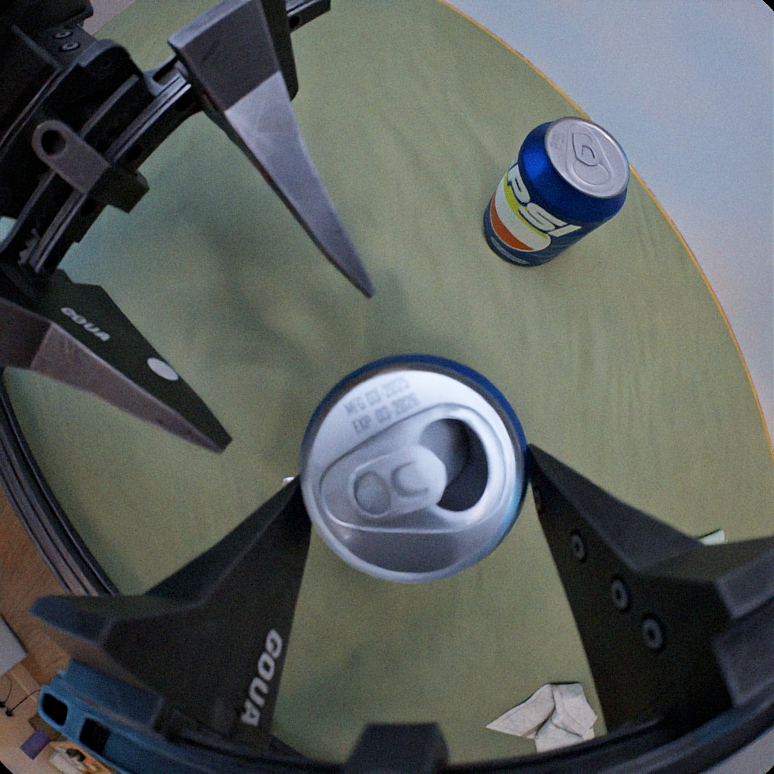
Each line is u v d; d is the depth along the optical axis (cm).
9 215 6.3
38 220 7.4
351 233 27.2
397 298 27.4
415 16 25.7
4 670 84.1
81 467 28.6
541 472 9.0
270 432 28.0
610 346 27.2
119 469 28.5
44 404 28.4
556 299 27.1
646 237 26.6
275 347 27.7
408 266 27.2
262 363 27.8
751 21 5.2
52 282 8.1
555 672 28.9
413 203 26.9
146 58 26.1
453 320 27.4
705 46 10.2
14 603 111.0
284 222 27.2
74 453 28.6
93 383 7.7
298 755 29.5
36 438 28.7
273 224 27.2
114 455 28.5
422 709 29.4
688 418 27.4
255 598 7.7
